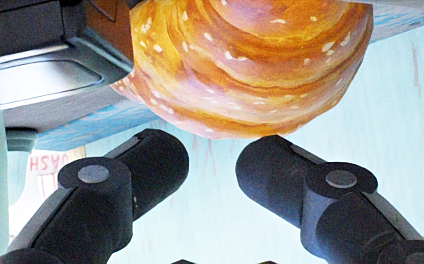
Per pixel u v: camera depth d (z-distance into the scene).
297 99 0.295
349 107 0.513
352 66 0.301
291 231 0.555
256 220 0.578
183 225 0.635
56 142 0.667
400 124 0.487
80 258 0.184
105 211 0.196
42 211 0.193
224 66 0.281
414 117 0.479
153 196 0.213
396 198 0.492
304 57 0.278
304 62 0.280
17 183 0.571
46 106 0.509
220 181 0.602
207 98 0.294
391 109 0.491
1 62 0.141
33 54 0.139
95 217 0.193
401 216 0.193
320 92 0.297
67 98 0.496
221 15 0.273
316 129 0.534
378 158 0.500
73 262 0.182
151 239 0.664
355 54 0.298
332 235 0.194
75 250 0.184
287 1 0.262
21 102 0.177
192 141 0.620
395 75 0.487
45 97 0.177
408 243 0.183
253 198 0.219
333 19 0.274
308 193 0.202
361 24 0.286
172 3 0.284
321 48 0.278
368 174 0.207
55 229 0.186
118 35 0.156
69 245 0.183
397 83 0.486
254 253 0.582
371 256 0.183
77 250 0.184
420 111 0.476
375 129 0.500
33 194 4.342
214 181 0.606
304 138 0.541
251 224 0.582
